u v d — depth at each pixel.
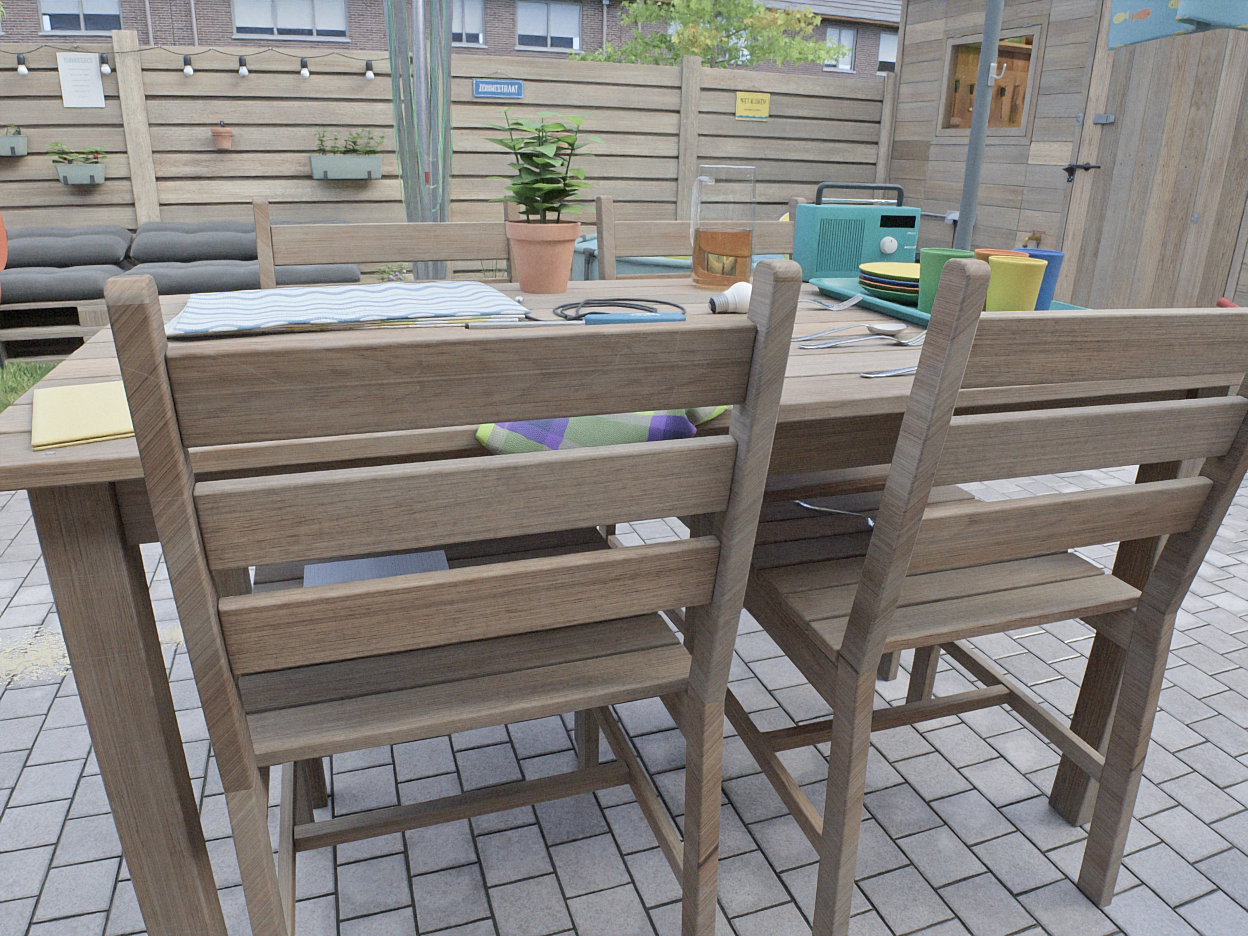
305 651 0.651
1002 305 1.089
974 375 0.726
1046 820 1.270
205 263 4.231
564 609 0.714
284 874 0.903
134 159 4.362
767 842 1.228
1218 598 1.953
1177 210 3.809
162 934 0.790
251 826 0.692
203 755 1.369
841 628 0.949
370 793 1.302
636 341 0.608
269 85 4.470
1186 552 0.951
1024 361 0.735
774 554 1.125
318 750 0.746
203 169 4.504
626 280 1.495
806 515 1.252
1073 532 0.877
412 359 0.561
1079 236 4.363
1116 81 4.034
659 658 0.885
